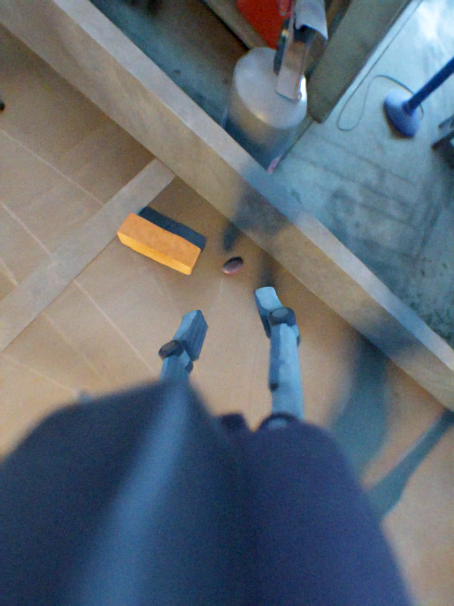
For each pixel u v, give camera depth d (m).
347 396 0.280
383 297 0.224
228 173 0.194
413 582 0.280
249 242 0.260
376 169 1.413
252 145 0.490
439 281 1.489
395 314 0.227
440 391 0.304
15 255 0.187
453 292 1.523
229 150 0.186
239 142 0.498
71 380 0.189
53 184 0.202
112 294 0.207
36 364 0.183
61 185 0.204
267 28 0.848
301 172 1.210
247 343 0.245
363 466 0.276
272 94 0.416
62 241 0.199
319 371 0.271
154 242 0.200
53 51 0.195
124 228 0.193
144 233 0.198
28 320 0.184
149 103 0.180
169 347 0.091
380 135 1.465
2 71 0.199
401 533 0.283
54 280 0.193
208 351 0.230
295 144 1.219
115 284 0.209
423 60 1.743
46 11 0.165
